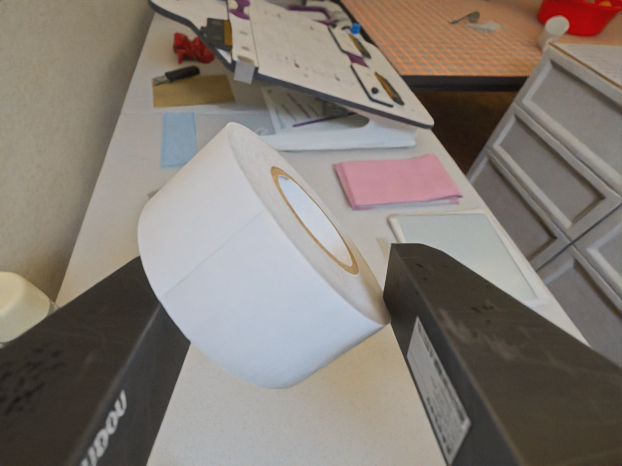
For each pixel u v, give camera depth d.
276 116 0.740
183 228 0.073
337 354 0.086
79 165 0.582
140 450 0.063
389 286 0.102
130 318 0.069
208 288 0.070
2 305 0.253
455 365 0.061
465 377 0.057
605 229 0.838
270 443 0.337
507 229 1.172
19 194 0.421
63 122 0.541
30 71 0.466
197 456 0.323
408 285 0.085
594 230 0.864
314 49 0.670
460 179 0.663
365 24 1.335
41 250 0.456
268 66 0.522
